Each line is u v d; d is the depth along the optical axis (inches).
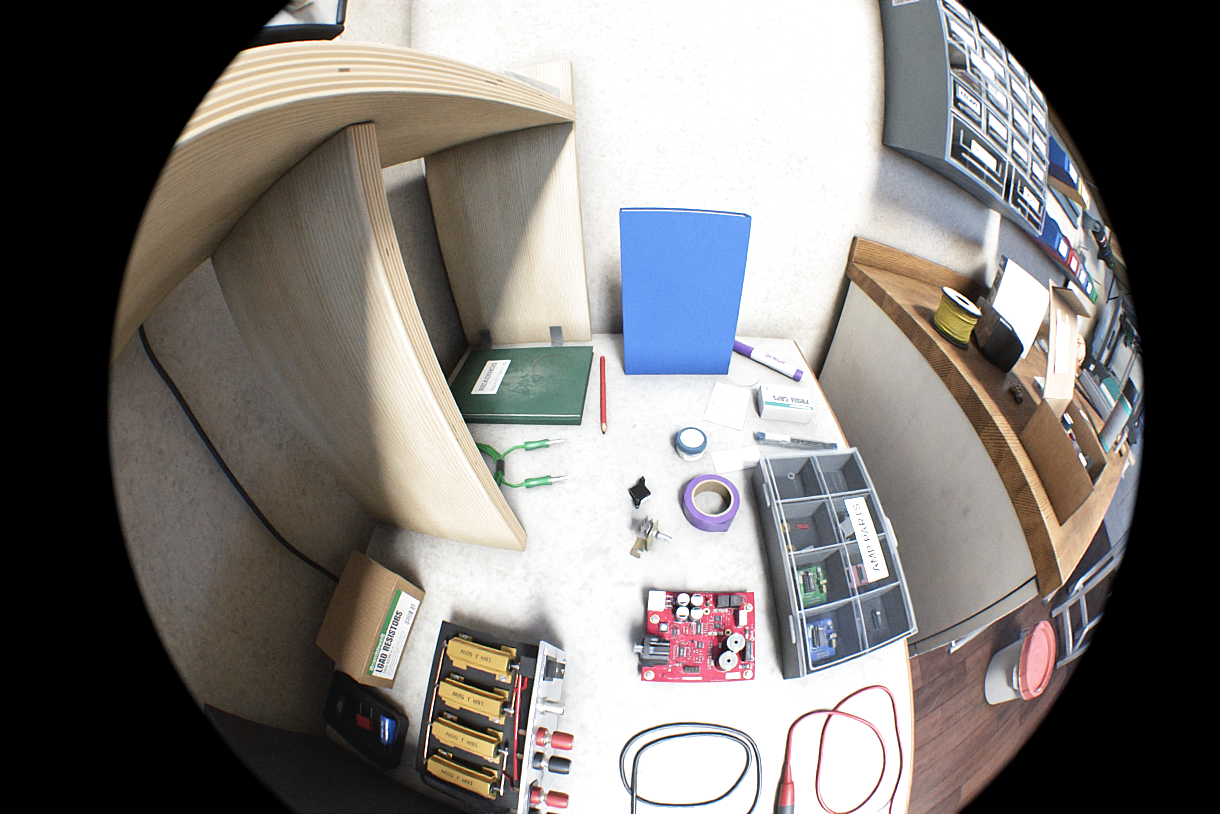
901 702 5.42
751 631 8.71
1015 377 8.71
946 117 5.41
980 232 12.45
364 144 2.87
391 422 6.84
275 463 7.25
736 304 15.55
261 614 4.64
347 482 9.59
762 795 4.43
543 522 12.52
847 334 18.98
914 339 12.07
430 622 9.15
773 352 20.20
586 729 6.91
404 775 4.17
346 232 3.63
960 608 6.76
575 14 8.38
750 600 9.53
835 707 6.28
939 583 8.66
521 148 13.04
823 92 10.23
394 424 6.88
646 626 9.56
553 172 14.09
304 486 8.74
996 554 5.70
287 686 4.12
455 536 11.33
